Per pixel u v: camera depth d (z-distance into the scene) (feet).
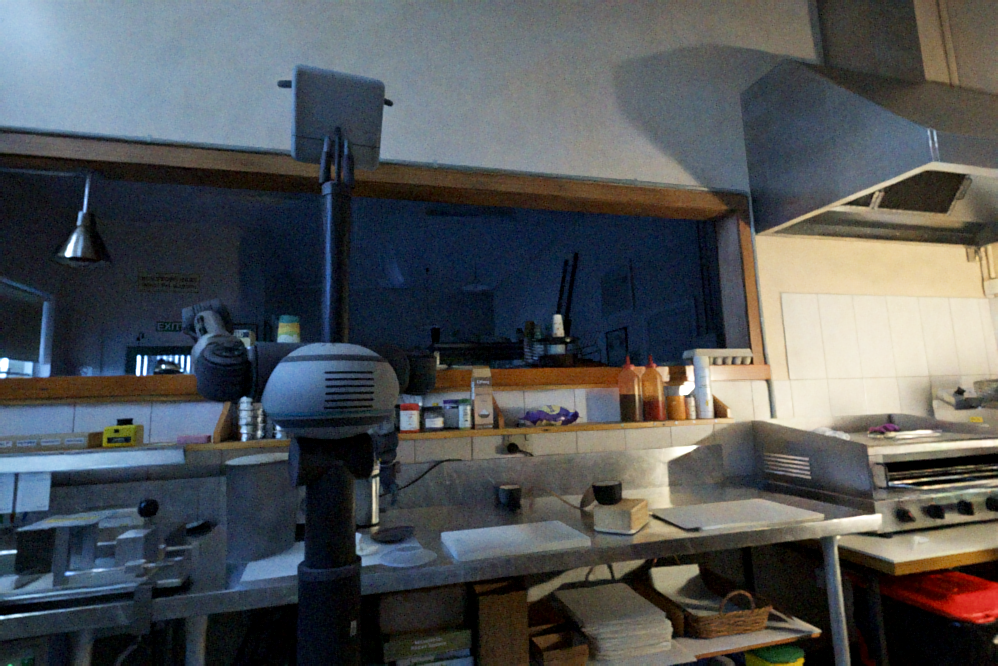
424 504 6.148
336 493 3.120
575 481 6.673
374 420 3.171
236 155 6.247
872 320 8.534
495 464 6.435
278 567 4.054
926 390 8.628
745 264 7.980
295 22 6.726
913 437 6.908
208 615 3.684
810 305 8.243
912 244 8.977
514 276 36.703
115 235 23.993
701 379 7.044
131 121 6.051
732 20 8.683
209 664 5.506
